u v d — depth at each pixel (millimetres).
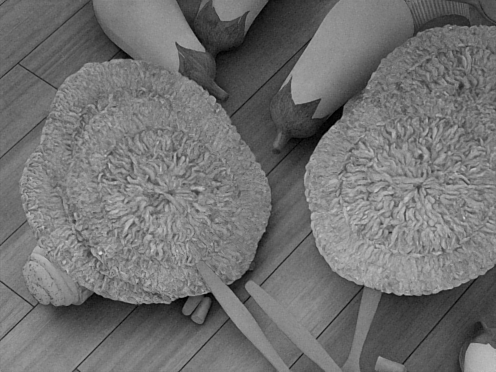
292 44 1054
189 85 956
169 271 897
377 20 949
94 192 885
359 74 964
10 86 1054
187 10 1083
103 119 906
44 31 1083
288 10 1074
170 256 901
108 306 935
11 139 1024
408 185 860
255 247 935
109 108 911
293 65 1042
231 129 954
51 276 894
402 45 914
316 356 856
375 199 860
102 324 928
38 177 889
